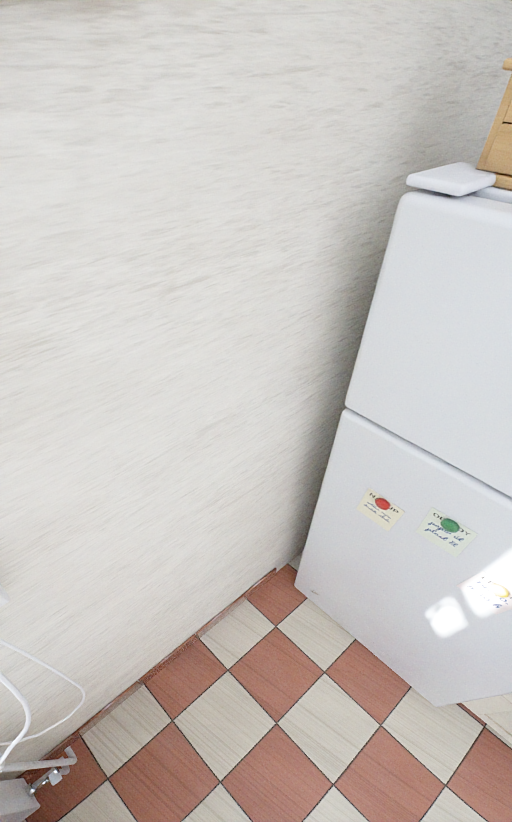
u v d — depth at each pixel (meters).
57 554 0.560
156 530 0.705
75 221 0.309
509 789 1.074
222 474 0.737
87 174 0.294
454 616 0.813
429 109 0.491
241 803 1.057
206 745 1.145
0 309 0.313
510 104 0.372
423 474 0.633
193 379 0.519
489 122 0.596
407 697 1.233
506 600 0.669
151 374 0.464
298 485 1.058
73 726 1.078
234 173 0.372
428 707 1.215
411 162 0.533
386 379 0.571
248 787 1.080
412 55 0.421
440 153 0.563
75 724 1.079
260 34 0.310
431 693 1.137
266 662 1.300
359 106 0.418
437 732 1.170
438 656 0.969
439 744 1.150
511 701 0.944
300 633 1.364
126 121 0.289
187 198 0.357
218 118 0.330
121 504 0.587
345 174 0.467
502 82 0.555
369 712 1.205
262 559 1.284
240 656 1.312
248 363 0.576
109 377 0.427
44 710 0.877
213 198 0.374
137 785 1.081
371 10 0.357
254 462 0.794
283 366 0.643
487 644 0.789
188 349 0.479
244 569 1.220
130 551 0.691
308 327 0.620
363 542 0.896
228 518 0.886
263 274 0.482
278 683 1.258
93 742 1.147
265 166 0.389
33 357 0.356
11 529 0.471
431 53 0.436
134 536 0.669
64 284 0.334
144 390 0.473
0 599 0.465
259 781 1.090
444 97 0.496
